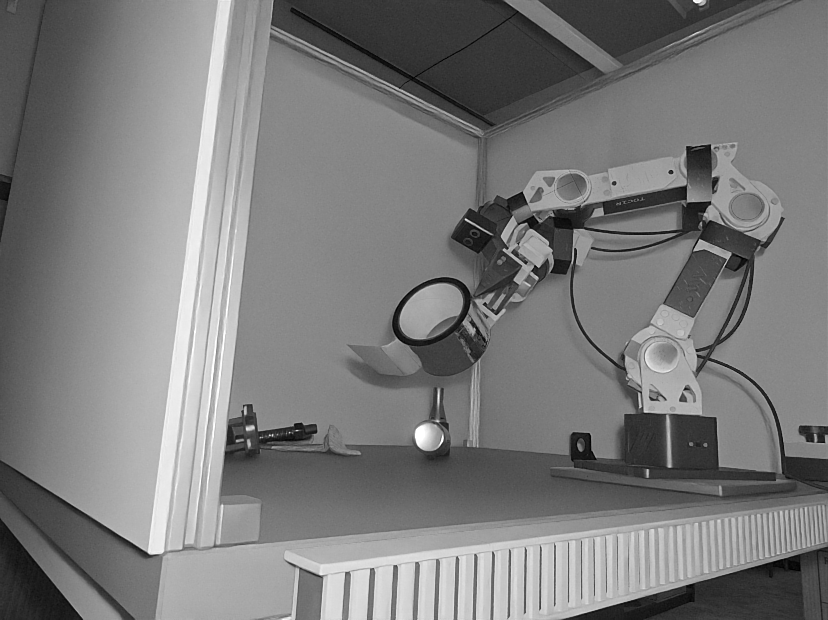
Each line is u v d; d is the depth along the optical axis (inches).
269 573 9.96
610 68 54.40
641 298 49.77
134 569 9.85
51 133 26.07
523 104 121.91
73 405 14.19
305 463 27.94
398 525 12.44
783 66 44.07
